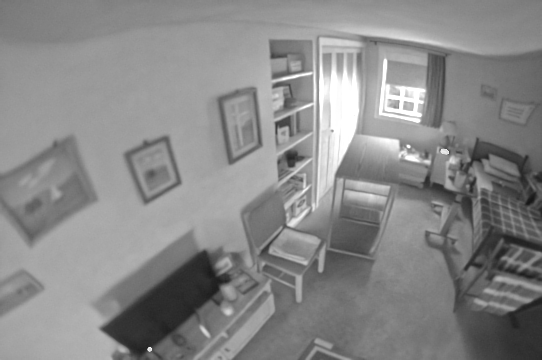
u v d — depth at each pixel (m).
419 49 2.669
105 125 0.873
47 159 0.687
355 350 1.598
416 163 3.227
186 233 1.461
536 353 1.252
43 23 0.387
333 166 3.370
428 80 2.843
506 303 1.304
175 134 1.185
